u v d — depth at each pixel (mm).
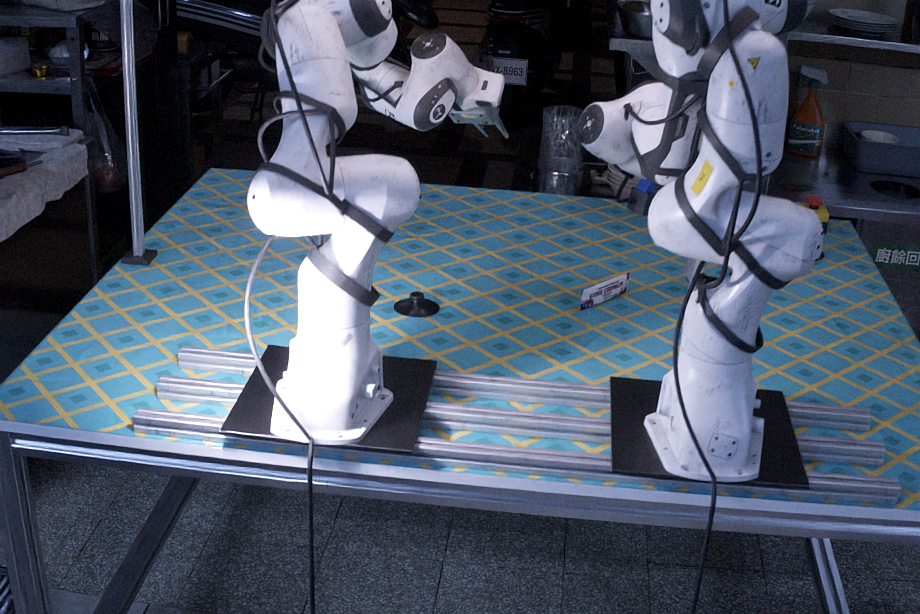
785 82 1479
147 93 3970
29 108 3690
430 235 2575
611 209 2792
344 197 1639
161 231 2525
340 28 1774
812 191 3108
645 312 2253
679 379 1716
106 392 1862
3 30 3656
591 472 1695
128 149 2268
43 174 2994
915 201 3086
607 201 2844
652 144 1834
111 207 4014
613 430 1763
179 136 4363
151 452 1762
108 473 3192
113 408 1816
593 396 1885
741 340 1652
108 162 3690
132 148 2267
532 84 6118
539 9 6196
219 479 1768
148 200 4091
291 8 1784
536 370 2010
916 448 1813
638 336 2153
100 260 3773
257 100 6420
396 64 2178
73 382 1885
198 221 2591
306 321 1732
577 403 1894
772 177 3202
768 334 2187
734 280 1625
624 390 1882
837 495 1664
